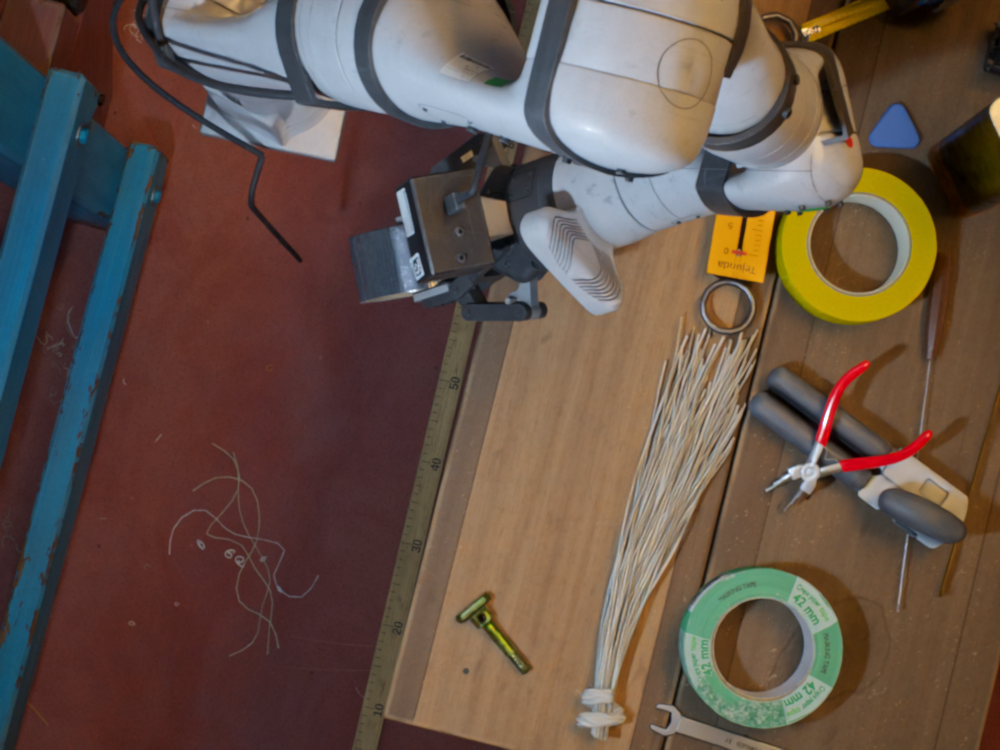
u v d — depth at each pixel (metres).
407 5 0.999
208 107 1.527
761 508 1.518
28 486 2.260
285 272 2.274
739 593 1.470
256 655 2.248
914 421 1.522
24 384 2.267
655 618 1.513
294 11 1.073
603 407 1.523
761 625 1.513
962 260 1.529
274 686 2.245
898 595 1.514
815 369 1.524
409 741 2.241
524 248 1.303
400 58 0.987
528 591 1.515
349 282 2.273
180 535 2.256
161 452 2.262
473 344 2.268
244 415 2.264
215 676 2.246
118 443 2.263
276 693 2.245
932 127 1.535
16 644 2.085
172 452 2.262
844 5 1.545
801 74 1.066
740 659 1.511
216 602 2.251
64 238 2.278
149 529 2.257
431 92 0.972
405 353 2.268
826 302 1.488
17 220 1.720
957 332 1.526
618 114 0.861
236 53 1.148
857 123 1.536
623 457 1.521
